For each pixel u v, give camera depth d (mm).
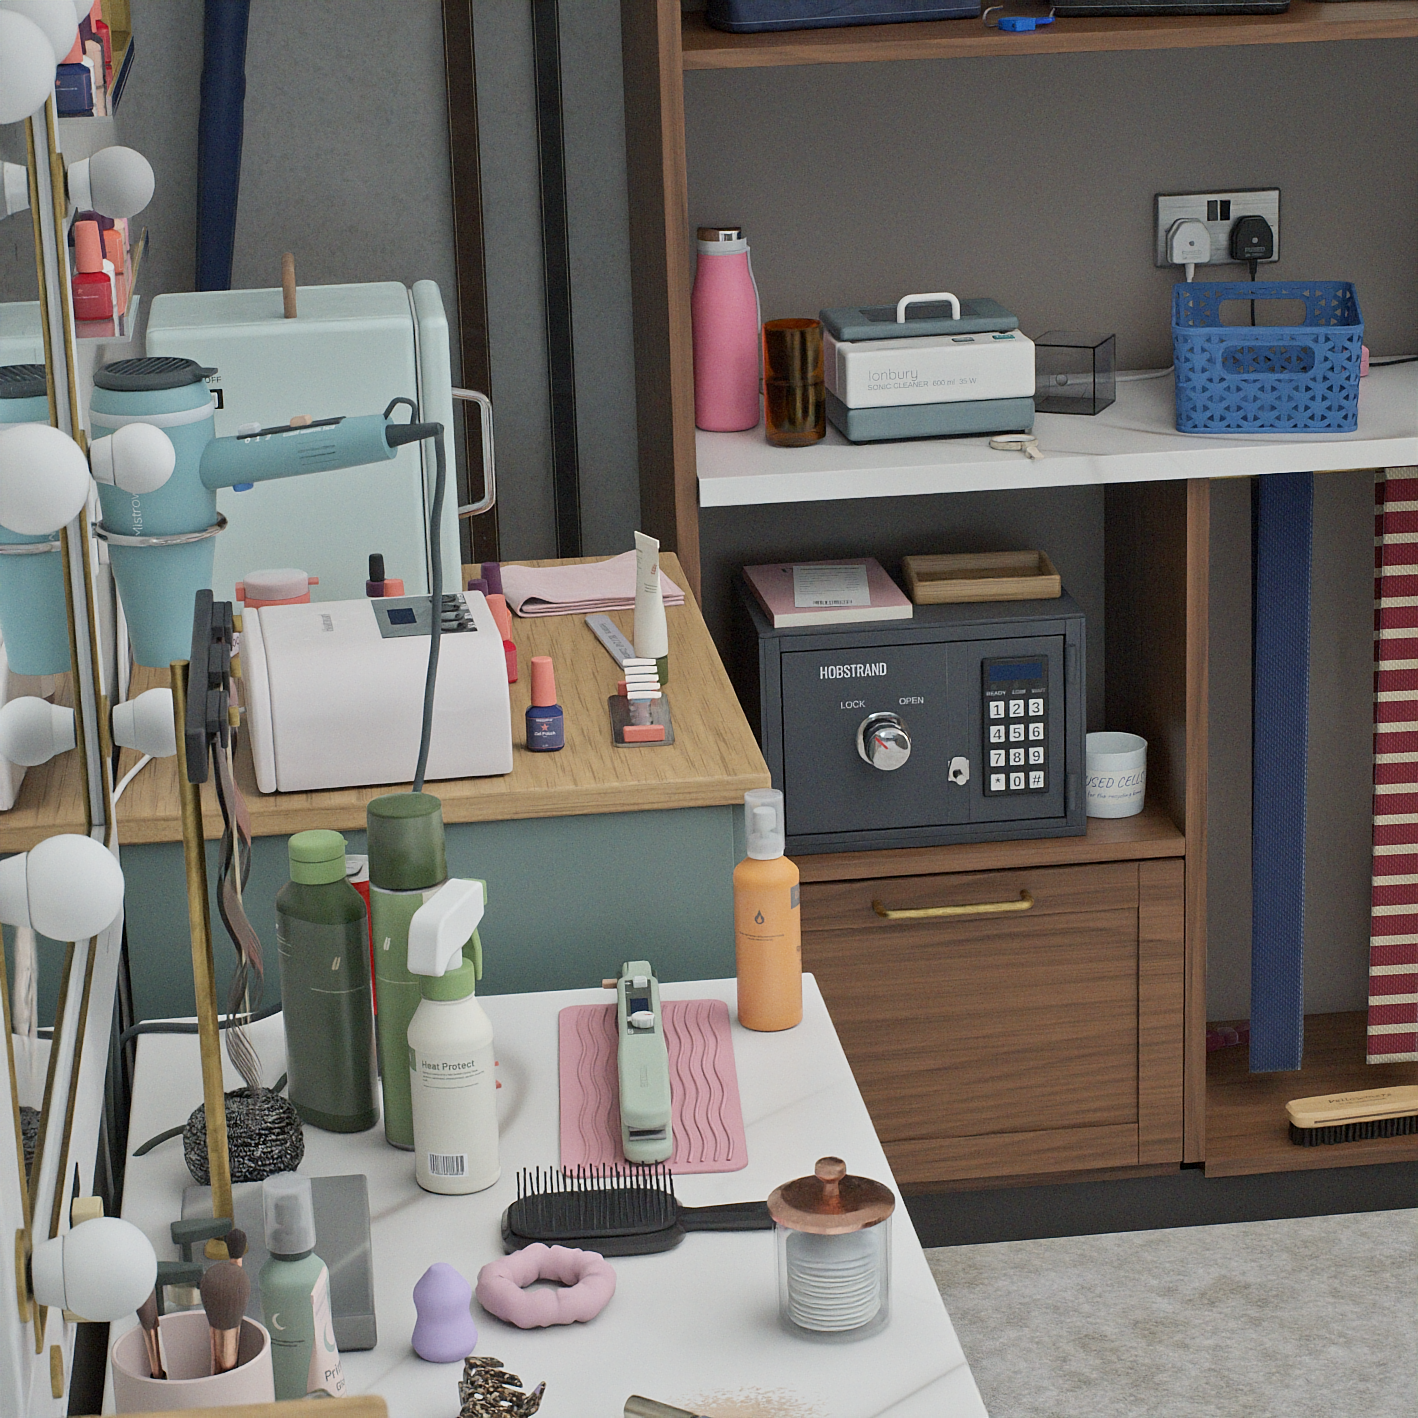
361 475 3177
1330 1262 3981
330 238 4067
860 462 3777
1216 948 4399
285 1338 2065
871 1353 2159
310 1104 2505
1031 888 3911
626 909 2811
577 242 4101
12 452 1452
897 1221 2334
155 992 2786
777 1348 2169
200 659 2143
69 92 2614
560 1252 2256
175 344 3125
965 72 4063
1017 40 3680
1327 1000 4435
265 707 2748
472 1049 2369
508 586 3299
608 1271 2232
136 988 2783
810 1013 2684
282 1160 2390
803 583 3960
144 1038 2679
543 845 2788
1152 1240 4050
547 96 3997
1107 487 4199
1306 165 4138
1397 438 3804
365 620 2850
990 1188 4028
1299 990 4122
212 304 3240
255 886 2771
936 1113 3978
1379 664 4022
